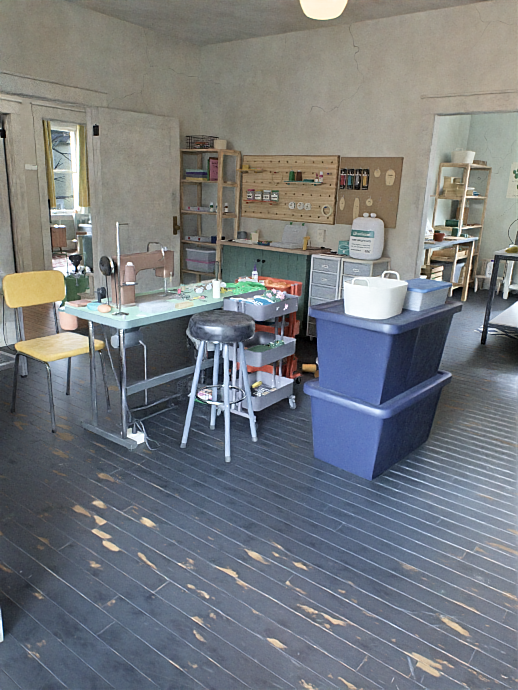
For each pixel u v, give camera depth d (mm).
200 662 1693
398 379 2731
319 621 1869
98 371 4187
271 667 1685
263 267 5439
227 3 4438
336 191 5201
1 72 4248
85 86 4871
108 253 5337
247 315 2923
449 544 2307
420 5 4307
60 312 3063
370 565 2156
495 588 2064
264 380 3725
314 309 2709
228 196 6020
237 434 3229
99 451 2963
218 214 5675
